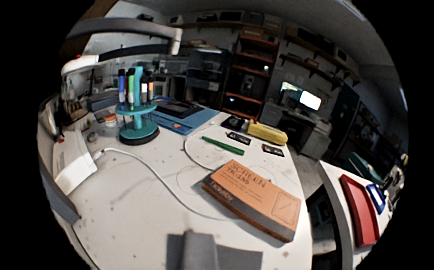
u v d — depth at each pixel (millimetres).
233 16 1483
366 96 1122
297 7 723
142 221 89
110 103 339
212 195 152
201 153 241
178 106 442
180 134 287
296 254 72
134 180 135
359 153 1757
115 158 152
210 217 122
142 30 64
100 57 78
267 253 82
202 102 2338
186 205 129
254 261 72
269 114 1815
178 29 99
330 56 1156
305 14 799
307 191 1122
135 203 105
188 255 64
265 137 363
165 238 82
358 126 1432
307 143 1860
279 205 140
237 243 96
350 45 656
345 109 1634
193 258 64
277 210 131
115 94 355
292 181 215
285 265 60
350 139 1676
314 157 1912
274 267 61
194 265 57
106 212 69
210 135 321
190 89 2293
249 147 309
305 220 125
